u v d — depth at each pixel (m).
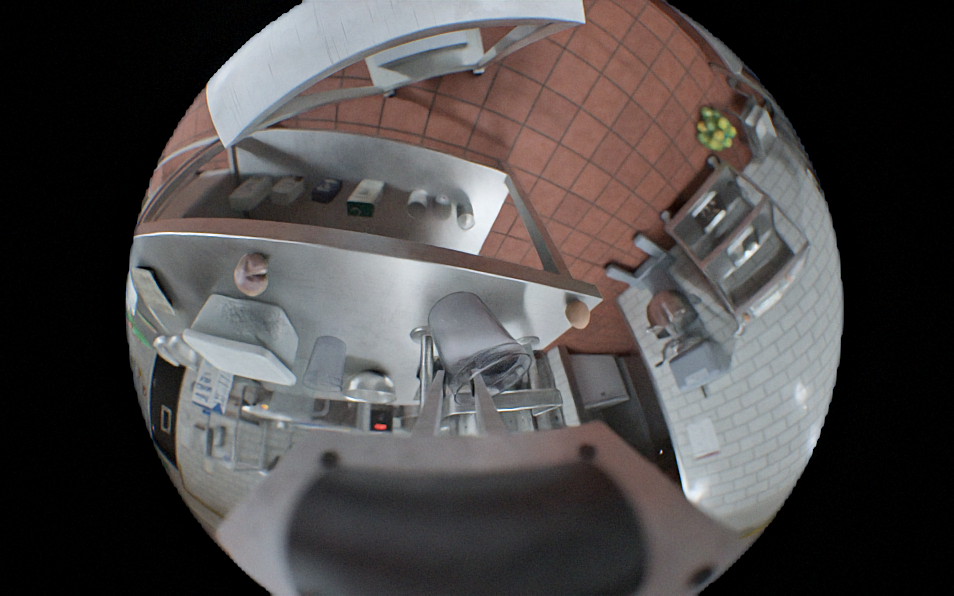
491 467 0.053
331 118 0.613
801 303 0.486
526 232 1.289
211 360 0.230
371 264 0.261
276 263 0.226
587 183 1.035
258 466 1.320
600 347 3.155
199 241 0.151
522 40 0.155
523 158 0.913
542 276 0.355
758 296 0.605
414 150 0.657
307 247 0.220
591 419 3.383
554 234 1.320
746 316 0.718
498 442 0.066
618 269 1.542
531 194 1.079
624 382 3.205
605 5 0.255
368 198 0.631
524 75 0.598
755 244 0.763
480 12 0.075
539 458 0.057
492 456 0.058
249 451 1.353
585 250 1.458
